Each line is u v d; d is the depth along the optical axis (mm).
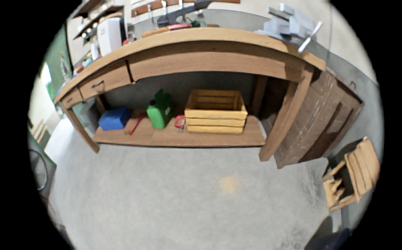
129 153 992
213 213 659
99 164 869
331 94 305
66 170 682
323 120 459
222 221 615
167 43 294
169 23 425
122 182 779
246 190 761
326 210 433
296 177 765
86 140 786
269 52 328
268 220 571
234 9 523
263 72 395
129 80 413
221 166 911
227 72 975
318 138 574
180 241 507
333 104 362
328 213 398
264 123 1152
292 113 533
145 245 440
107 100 1131
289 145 707
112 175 809
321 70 313
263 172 847
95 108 1019
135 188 759
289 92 495
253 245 453
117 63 342
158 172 875
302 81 387
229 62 380
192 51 351
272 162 901
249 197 720
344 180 443
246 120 996
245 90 1101
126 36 323
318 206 505
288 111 528
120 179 795
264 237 482
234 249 454
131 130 914
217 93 968
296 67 346
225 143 835
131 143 854
